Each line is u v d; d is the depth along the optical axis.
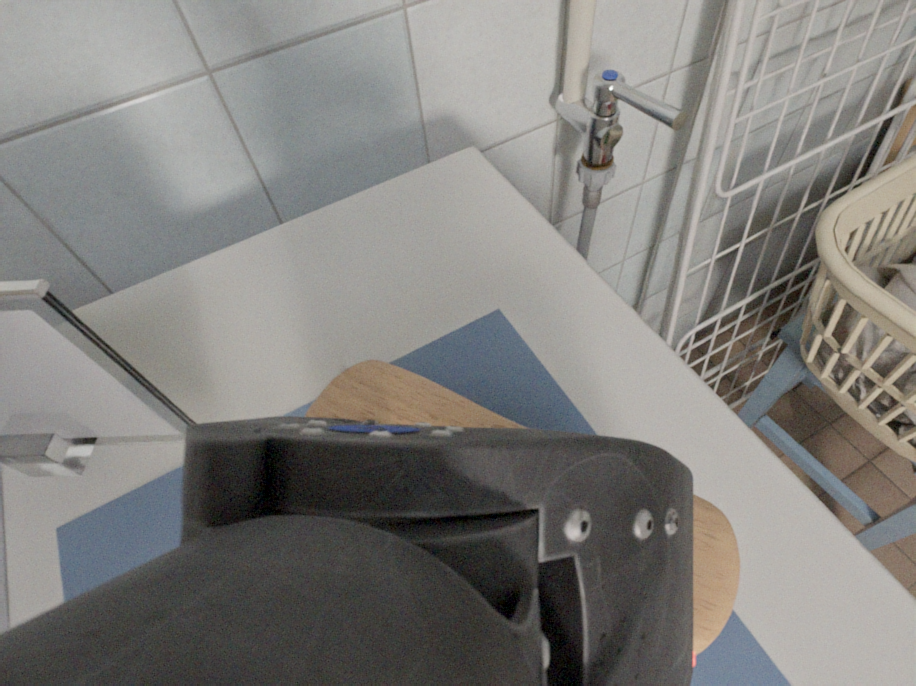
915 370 0.628
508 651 0.061
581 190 0.676
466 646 0.052
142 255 0.447
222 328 0.334
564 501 0.098
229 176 0.436
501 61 0.485
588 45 0.466
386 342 0.319
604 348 0.306
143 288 0.357
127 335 0.336
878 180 0.641
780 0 0.516
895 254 0.799
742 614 0.227
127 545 0.261
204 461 0.079
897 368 0.596
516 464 0.092
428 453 0.086
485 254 0.353
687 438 0.273
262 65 0.389
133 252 0.441
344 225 0.378
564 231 0.721
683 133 0.697
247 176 0.443
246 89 0.395
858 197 0.631
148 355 0.326
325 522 0.066
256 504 0.084
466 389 0.296
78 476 0.284
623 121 0.624
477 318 0.324
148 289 0.356
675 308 0.789
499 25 0.459
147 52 0.349
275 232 0.379
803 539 0.242
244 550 0.053
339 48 0.407
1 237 0.384
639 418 0.280
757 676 0.213
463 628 0.055
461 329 0.320
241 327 0.333
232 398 0.305
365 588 0.050
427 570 0.062
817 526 0.245
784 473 0.259
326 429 0.103
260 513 0.086
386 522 0.084
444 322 0.324
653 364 0.298
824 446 1.138
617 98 0.453
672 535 0.125
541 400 0.289
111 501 0.275
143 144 0.387
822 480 0.942
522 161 0.588
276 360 0.317
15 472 0.288
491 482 0.089
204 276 0.360
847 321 0.651
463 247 0.358
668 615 0.122
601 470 0.105
